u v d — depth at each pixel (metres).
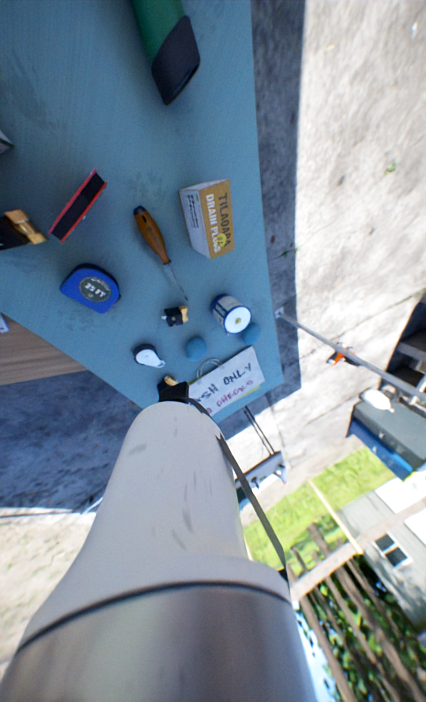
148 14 0.253
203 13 0.298
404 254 2.003
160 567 0.053
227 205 0.307
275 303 1.716
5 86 0.270
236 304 0.451
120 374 0.534
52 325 0.408
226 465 0.094
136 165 0.332
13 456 1.538
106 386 1.503
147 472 0.071
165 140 0.331
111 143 0.313
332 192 1.365
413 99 1.279
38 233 0.316
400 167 1.472
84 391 1.454
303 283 1.713
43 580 2.677
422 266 2.219
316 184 1.292
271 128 1.057
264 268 0.526
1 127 0.281
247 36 0.321
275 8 0.898
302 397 3.056
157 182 0.350
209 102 0.332
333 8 0.968
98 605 0.052
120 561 0.055
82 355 0.464
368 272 1.959
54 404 1.423
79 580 0.057
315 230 1.467
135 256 0.392
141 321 0.471
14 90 0.273
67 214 0.270
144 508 0.064
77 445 1.725
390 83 1.189
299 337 2.146
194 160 0.355
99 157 0.315
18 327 0.443
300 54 0.984
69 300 0.394
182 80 0.272
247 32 0.320
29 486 1.764
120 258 0.385
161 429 0.084
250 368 0.740
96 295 0.368
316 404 3.414
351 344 2.663
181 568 0.053
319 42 0.994
